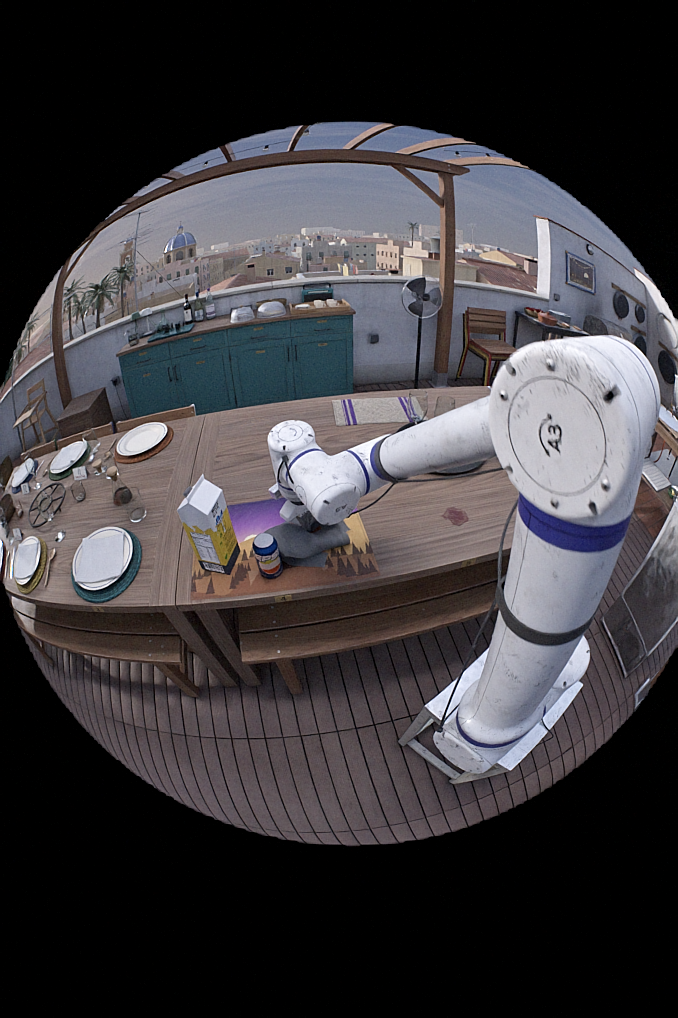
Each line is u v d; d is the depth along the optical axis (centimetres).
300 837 65.7
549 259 300.2
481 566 132.4
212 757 102.9
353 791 95.7
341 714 127.1
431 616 116.6
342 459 73.7
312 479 70.4
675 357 310.5
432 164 198.3
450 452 53.9
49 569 86.1
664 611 93.6
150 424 154.0
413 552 100.3
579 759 78.0
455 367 374.6
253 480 124.9
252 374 287.0
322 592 92.1
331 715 126.7
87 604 79.4
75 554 90.1
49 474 129.0
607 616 141.8
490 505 114.4
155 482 124.4
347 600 122.6
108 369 283.9
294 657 106.0
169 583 89.9
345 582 92.7
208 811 68.9
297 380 299.1
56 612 101.6
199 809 67.1
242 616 116.1
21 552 85.3
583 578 24.4
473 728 43.3
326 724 123.2
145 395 270.7
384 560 98.3
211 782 90.3
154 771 82.9
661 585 100.7
